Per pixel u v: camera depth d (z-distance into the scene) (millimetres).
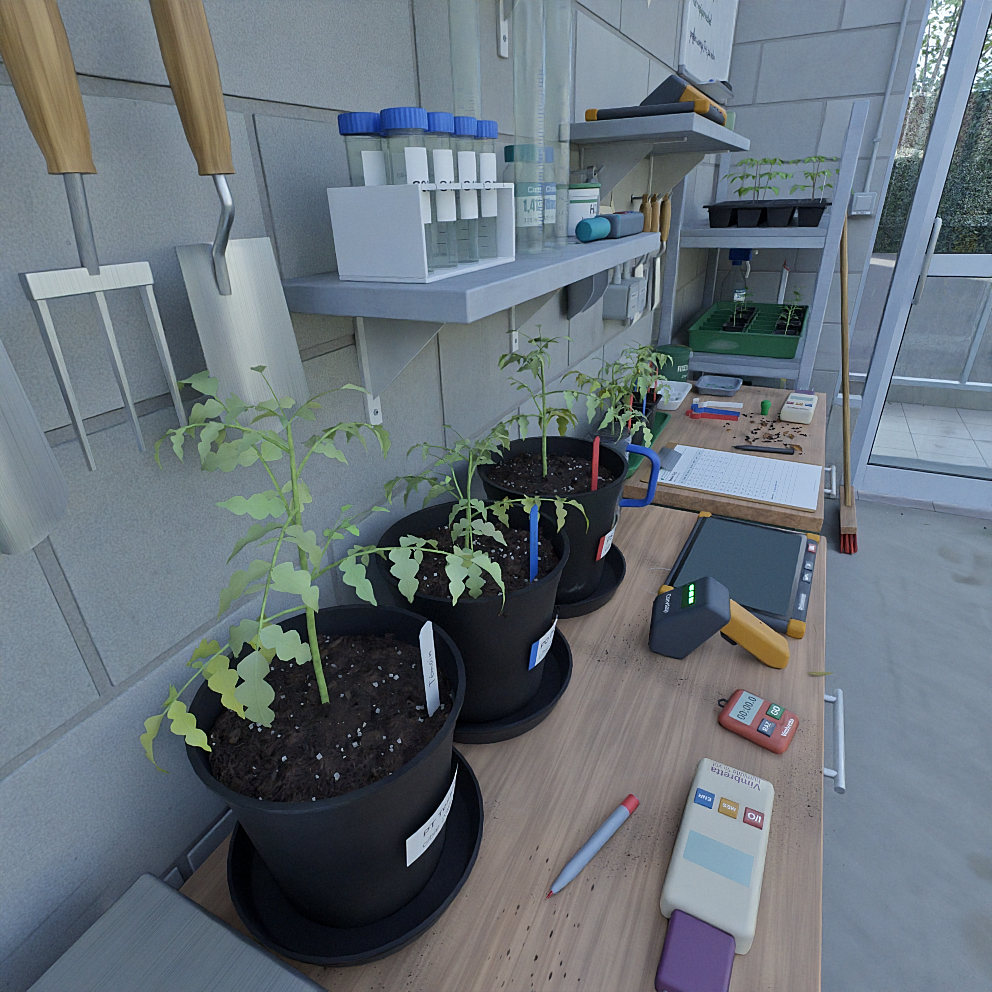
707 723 661
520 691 660
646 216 1422
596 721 669
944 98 2073
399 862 456
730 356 1834
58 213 365
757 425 1469
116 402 417
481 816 537
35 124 295
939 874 1276
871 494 2825
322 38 521
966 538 2454
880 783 1473
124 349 416
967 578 2210
